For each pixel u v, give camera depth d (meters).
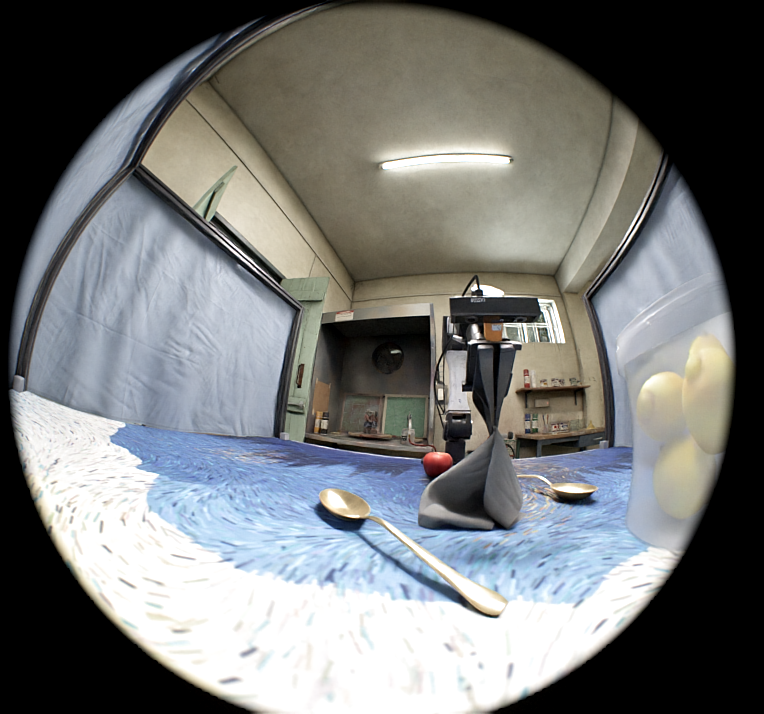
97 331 0.177
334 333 2.520
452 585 0.073
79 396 0.124
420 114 0.769
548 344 2.006
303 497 0.238
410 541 0.119
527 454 1.786
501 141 0.804
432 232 2.057
